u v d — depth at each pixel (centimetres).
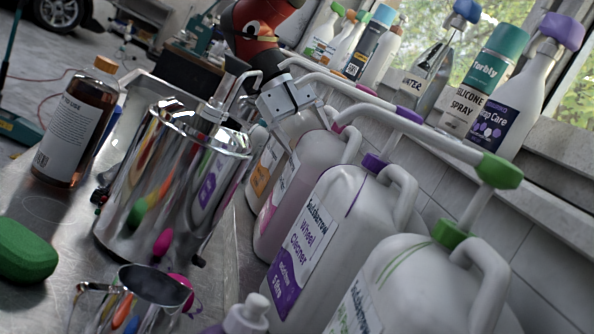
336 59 200.5
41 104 460.0
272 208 104.4
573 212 55.7
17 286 70.3
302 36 284.8
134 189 86.5
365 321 52.0
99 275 81.8
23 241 72.2
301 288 75.0
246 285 90.2
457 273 53.3
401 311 47.4
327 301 73.3
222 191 89.1
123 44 936.8
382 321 48.9
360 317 53.7
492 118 88.3
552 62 86.5
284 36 283.4
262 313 48.1
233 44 118.6
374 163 83.1
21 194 93.1
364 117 137.5
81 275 79.6
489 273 47.9
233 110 369.0
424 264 52.4
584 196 83.0
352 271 72.6
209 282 96.9
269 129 117.1
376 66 151.8
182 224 87.5
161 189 85.4
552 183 90.6
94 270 82.4
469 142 90.8
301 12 281.4
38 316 67.0
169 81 390.2
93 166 120.5
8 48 350.1
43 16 764.0
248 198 131.6
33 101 458.7
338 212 74.4
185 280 81.5
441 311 47.0
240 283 89.8
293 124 125.0
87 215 97.7
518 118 85.5
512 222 68.3
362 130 134.5
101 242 91.3
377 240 72.0
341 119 56.3
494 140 86.8
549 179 91.7
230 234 113.1
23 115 416.5
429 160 95.6
